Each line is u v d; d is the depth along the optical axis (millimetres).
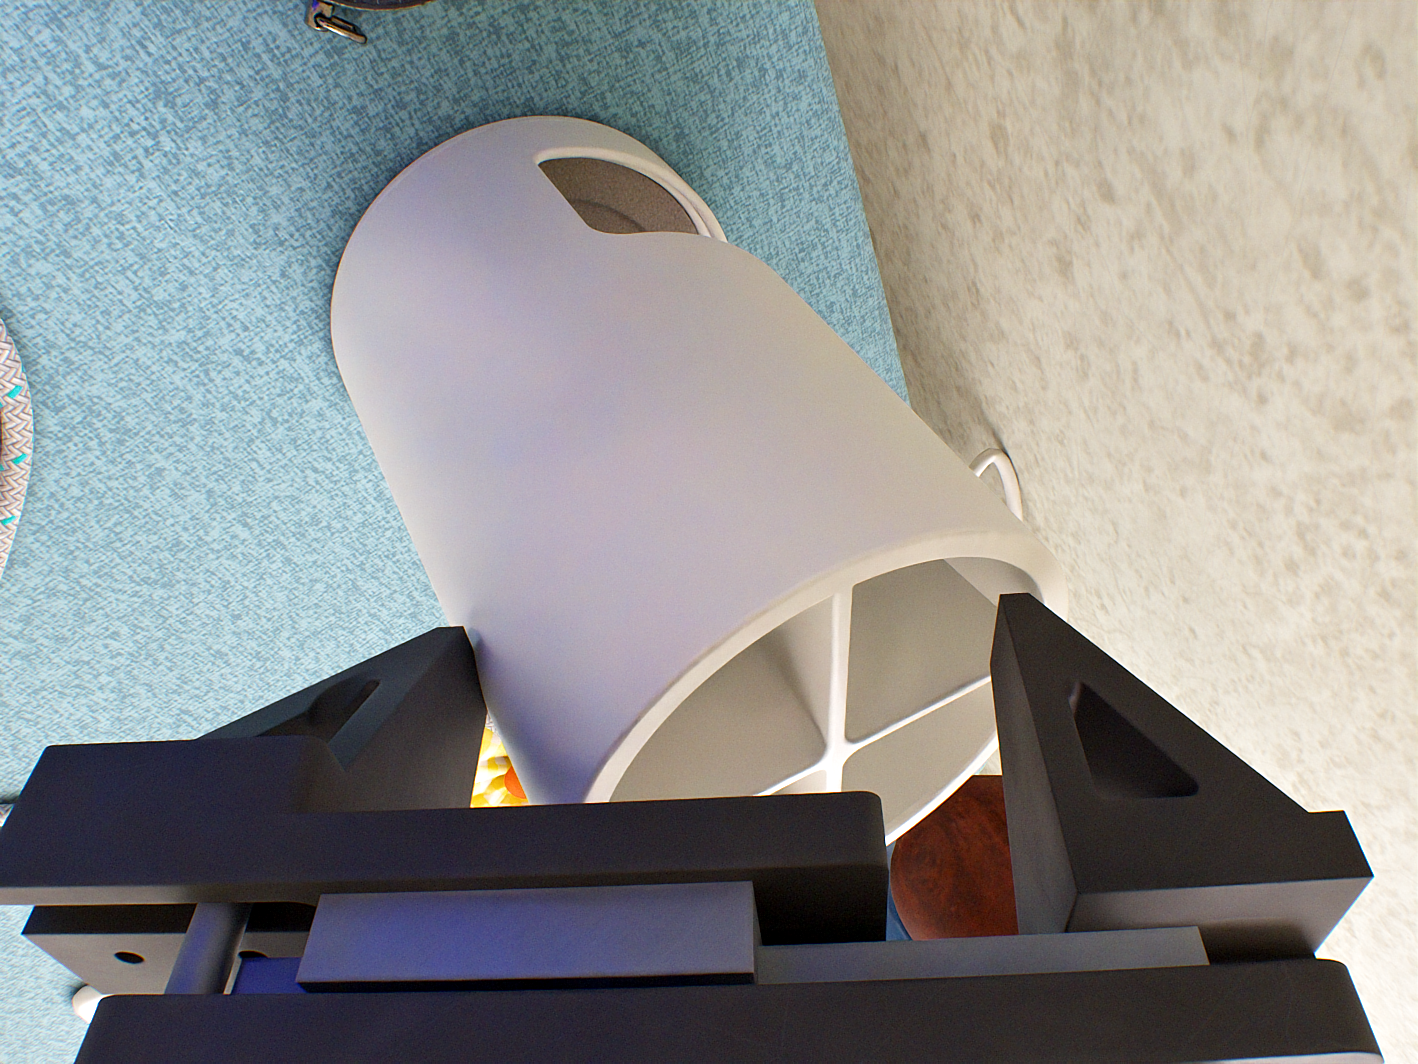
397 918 89
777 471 127
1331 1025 72
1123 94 225
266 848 92
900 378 309
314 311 207
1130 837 111
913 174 346
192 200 182
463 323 164
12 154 164
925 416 488
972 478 141
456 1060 77
